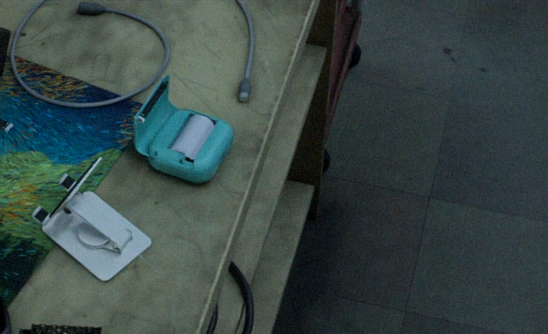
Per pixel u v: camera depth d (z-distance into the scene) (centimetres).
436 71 266.4
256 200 174.5
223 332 159.1
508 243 234.2
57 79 134.9
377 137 252.4
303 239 233.7
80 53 138.3
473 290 226.4
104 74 136.1
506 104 260.1
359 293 225.4
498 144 252.0
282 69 137.3
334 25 192.5
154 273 117.5
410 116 256.8
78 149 127.9
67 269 117.6
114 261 117.9
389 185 243.6
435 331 219.9
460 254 232.1
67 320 113.5
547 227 237.1
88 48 138.9
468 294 225.7
